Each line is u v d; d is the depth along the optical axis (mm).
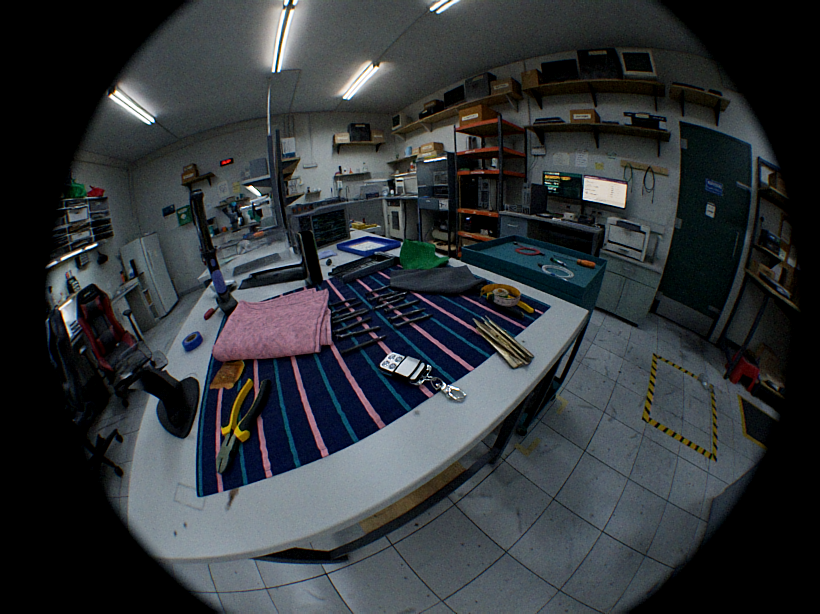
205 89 1016
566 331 351
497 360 309
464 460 803
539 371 279
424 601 251
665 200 1184
